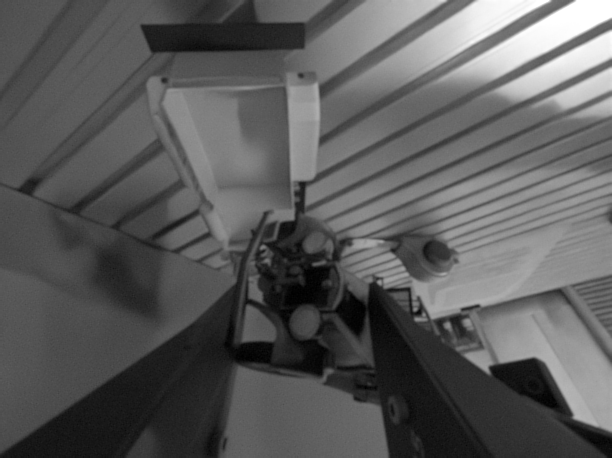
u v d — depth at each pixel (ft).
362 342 0.303
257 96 0.453
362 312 0.307
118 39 0.481
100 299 0.804
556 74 0.662
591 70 0.685
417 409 0.187
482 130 0.781
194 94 0.436
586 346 11.987
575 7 0.541
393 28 0.527
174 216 0.913
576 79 0.695
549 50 0.640
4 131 0.590
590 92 0.721
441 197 1.040
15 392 0.589
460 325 14.427
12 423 0.569
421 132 0.756
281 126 0.508
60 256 0.758
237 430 1.041
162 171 0.744
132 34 0.477
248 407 1.131
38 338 0.654
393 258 1.495
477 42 0.573
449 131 0.767
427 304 2.411
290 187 0.547
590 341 11.997
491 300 2.669
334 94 0.625
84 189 0.759
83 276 0.788
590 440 0.535
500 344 13.440
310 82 0.476
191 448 0.184
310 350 0.240
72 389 0.672
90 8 0.469
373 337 0.290
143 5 0.447
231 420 1.035
